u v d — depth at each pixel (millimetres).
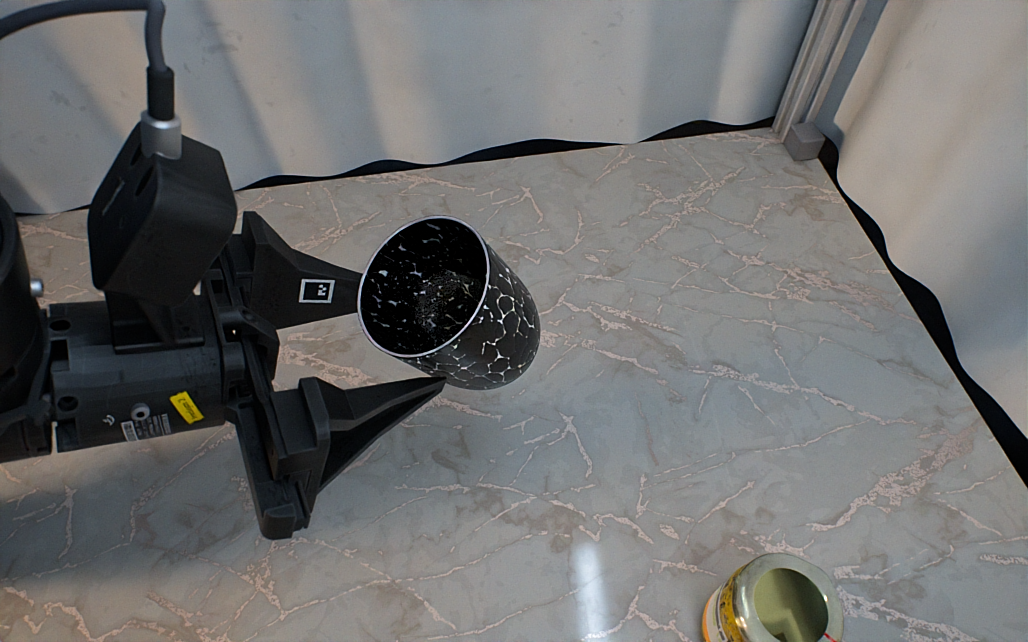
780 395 510
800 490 465
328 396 246
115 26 517
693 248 603
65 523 463
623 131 679
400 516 460
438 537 451
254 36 545
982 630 409
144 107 587
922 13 510
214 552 448
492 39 592
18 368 197
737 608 332
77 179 632
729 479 471
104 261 197
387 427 292
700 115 709
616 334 548
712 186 651
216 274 264
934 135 528
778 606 331
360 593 430
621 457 483
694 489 467
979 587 424
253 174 663
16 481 482
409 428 500
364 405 264
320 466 240
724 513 456
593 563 438
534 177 665
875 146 587
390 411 296
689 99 684
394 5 539
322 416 234
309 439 232
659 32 592
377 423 292
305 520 233
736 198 640
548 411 506
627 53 605
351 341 550
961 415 497
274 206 648
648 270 588
